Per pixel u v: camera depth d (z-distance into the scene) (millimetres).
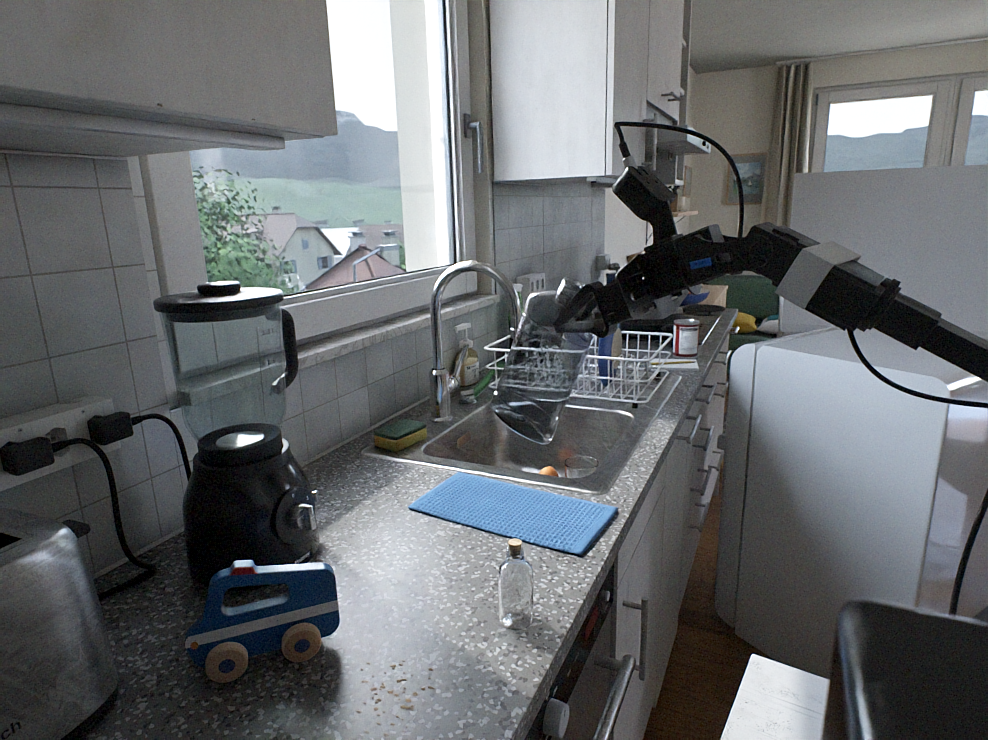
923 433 1439
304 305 1194
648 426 1315
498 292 1906
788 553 1799
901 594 1540
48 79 407
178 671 648
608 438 1447
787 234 515
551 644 671
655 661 1539
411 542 888
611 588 1033
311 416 1184
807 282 483
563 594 757
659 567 1472
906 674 163
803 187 2368
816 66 4672
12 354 715
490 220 1826
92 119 483
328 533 920
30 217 720
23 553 520
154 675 643
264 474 776
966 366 455
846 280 466
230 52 534
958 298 2258
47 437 730
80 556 568
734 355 1852
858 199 2307
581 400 1530
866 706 155
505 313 1967
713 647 1970
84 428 751
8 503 724
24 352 726
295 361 878
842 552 1656
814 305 483
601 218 2863
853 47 4309
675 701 1760
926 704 153
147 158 882
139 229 847
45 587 529
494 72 1733
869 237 2324
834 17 3586
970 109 4380
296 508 785
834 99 4696
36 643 523
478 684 618
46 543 537
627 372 1750
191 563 787
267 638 651
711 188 5183
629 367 1726
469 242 1785
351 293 1321
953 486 1489
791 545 1787
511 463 1566
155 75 474
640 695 1372
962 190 2177
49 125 458
